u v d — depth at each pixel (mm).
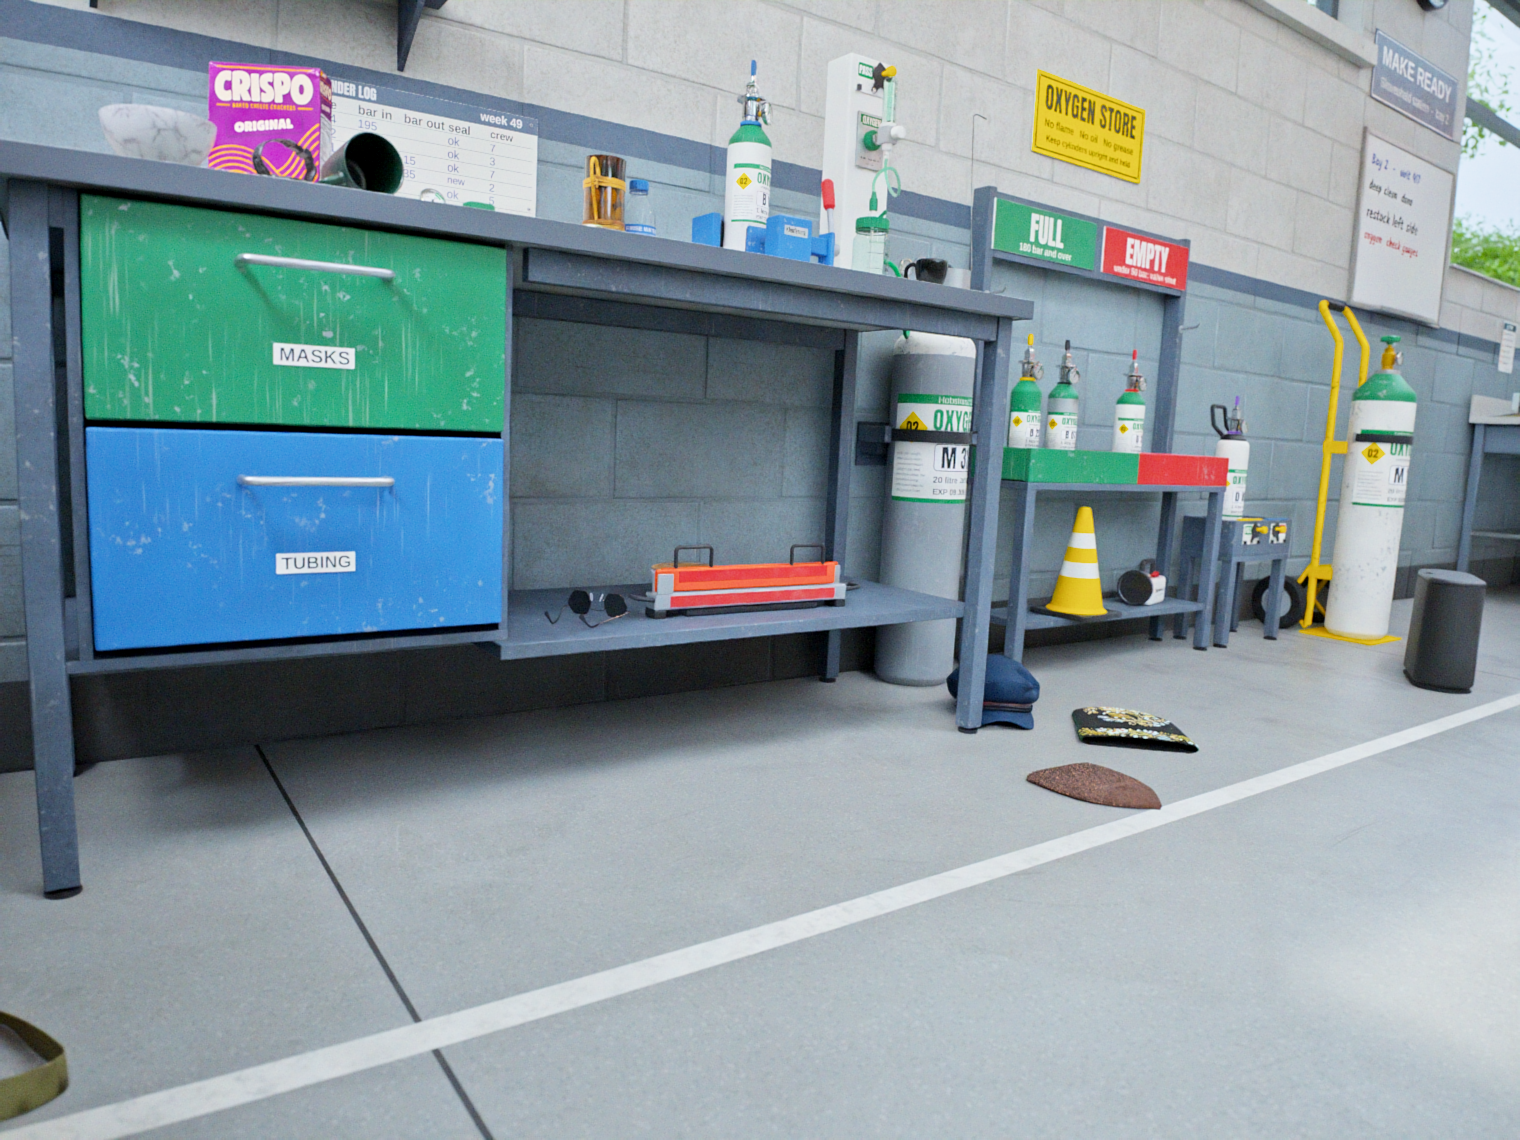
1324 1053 1029
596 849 1472
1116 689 2593
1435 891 1434
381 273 1289
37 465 1150
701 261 1575
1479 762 2076
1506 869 1520
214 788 1623
